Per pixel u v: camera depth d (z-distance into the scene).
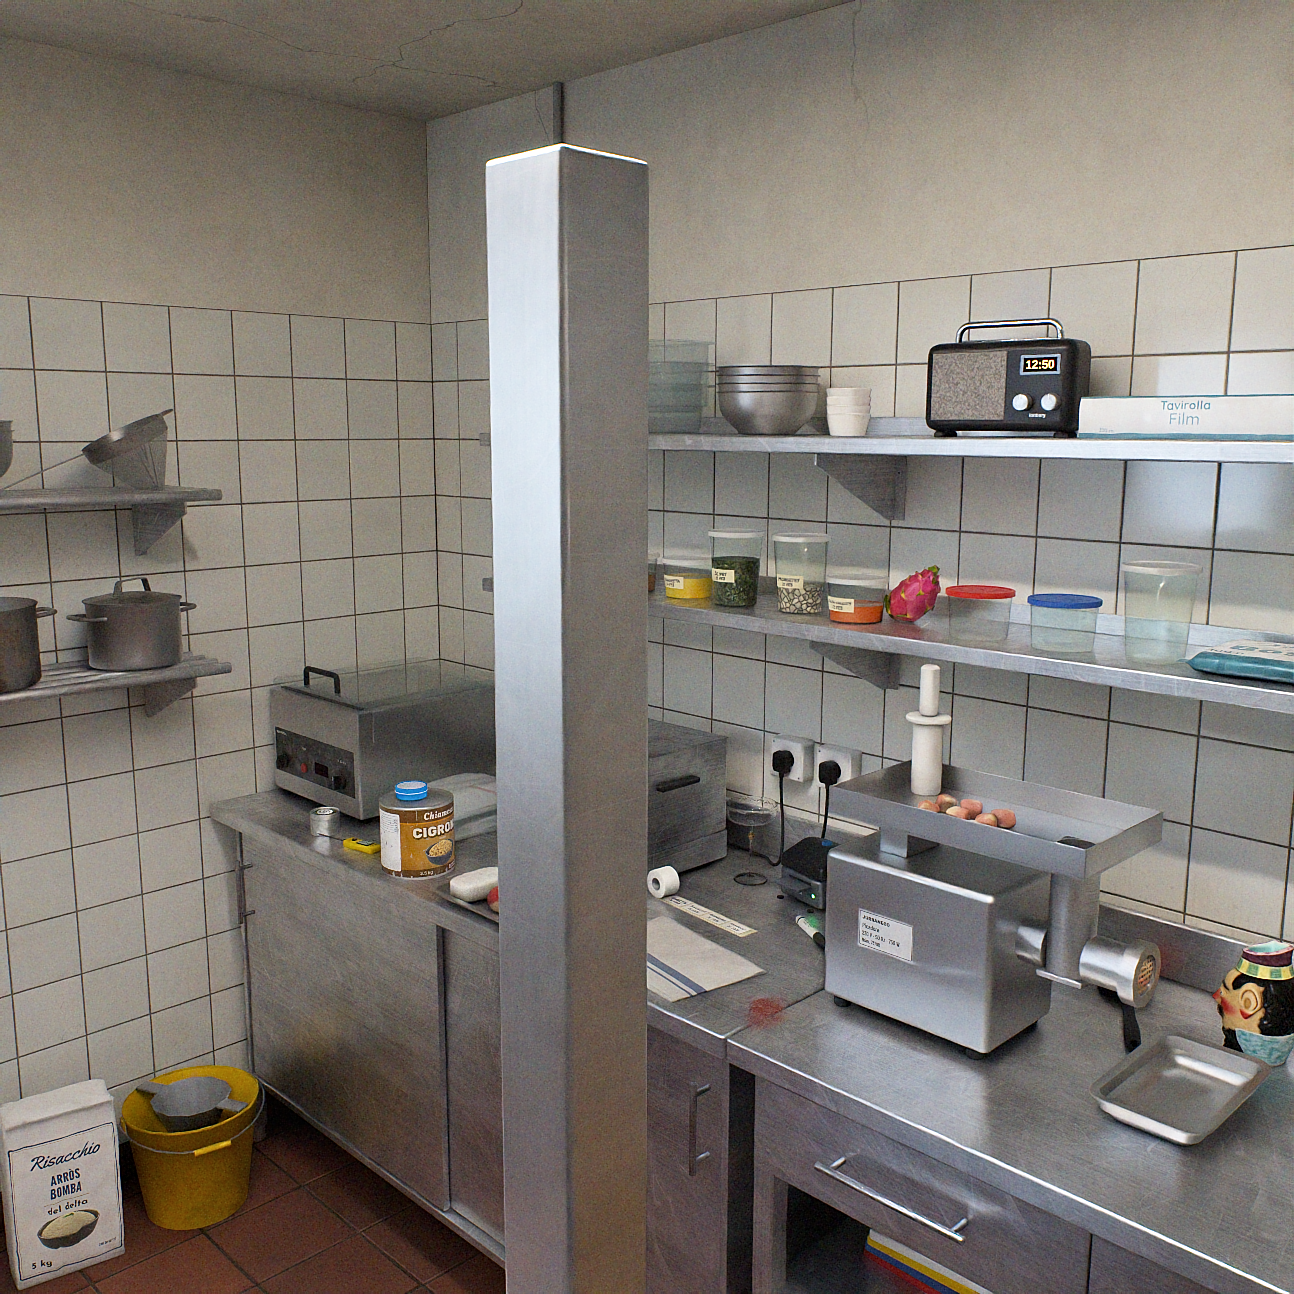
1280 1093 1.764
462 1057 2.574
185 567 2.994
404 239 3.306
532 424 0.145
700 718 2.857
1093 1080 1.797
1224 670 1.773
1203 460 1.726
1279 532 1.934
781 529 2.625
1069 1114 1.709
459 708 3.071
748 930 2.322
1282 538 1.932
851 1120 1.801
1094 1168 1.585
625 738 0.154
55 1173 2.685
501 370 0.147
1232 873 2.047
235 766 3.148
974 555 2.312
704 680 2.833
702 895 2.499
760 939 2.287
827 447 2.169
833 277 2.460
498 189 0.144
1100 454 1.828
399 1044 2.706
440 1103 2.618
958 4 2.206
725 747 2.648
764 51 2.513
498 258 0.145
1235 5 1.890
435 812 2.574
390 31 2.546
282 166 3.043
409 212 3.307
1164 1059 1.831
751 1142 2.059
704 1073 2.071
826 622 2.265
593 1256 0.161
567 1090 0.155
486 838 2.840
